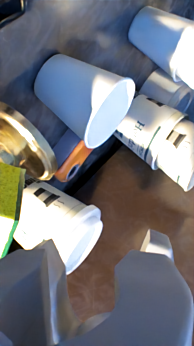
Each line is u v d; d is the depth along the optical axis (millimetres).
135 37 593
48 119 560
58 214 519
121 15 561
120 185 736
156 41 574
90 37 532
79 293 639
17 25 416
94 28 527
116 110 518
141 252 211
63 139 612
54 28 465
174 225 707
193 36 561
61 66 478
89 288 644
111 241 685
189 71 564
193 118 910
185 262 676
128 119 651
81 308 628
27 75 473
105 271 659
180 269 669
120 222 702
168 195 734
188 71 565
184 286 176
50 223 515
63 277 392
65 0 452
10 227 369
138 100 657
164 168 649
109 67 614
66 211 521
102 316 385
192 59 557
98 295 640
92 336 147
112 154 808
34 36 446
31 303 190
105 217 705
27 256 207
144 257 205
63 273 392
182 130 632
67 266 546
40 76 483
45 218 518
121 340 145
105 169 750
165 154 635
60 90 471
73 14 478
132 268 192
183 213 719
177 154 626
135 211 714
